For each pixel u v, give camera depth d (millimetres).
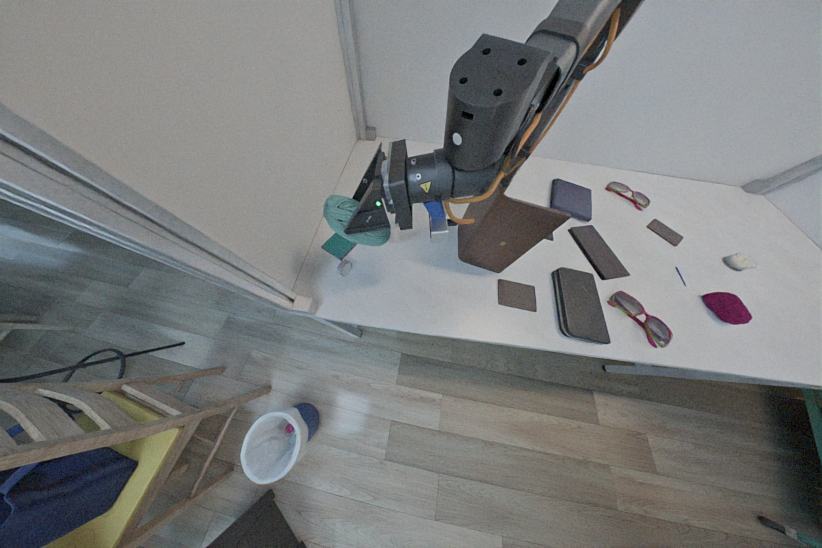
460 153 153
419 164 192
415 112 614
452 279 446
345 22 433
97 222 117
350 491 818
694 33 383
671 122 526
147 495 510
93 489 426
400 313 407
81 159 107
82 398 452
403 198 191
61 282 1217
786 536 764
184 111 179
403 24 441
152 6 145
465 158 155
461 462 873
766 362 376
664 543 754
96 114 128
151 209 143
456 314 409
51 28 106
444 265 462
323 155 471
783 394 1020
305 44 335
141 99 149
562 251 491
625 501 815
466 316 408
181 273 1272
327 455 873
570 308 395
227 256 217
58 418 374
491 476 851
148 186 162
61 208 104
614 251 497
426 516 787
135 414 562
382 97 588
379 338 1121
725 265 488
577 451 896
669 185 638
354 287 431
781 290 457
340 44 461
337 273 445
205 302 1185
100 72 126
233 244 259
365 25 450
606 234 523
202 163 203
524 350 1108
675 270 476
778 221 575
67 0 109
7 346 1027
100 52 125
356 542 746
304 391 988
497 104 109
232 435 892
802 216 561
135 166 152
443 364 1066
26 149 92
